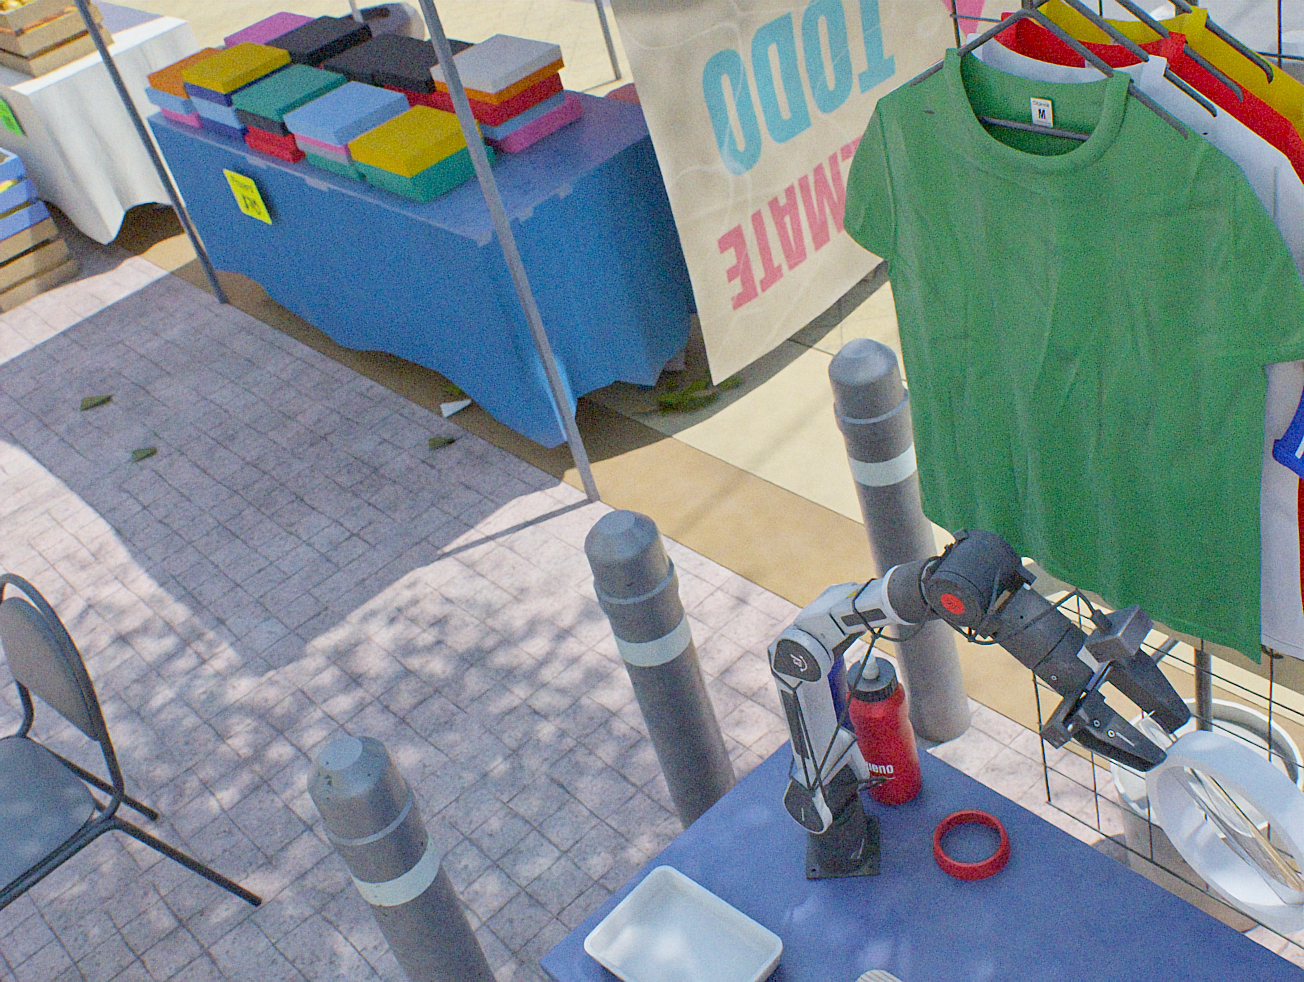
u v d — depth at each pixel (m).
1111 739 1.243
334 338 4.678
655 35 3.477
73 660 2.603
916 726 2.924
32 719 2.961
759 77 3.756
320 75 4.299
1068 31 1.527
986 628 1.284
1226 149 1.341
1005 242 1.559
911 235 1.659
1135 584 1.704
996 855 1.705
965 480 1.835
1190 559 1.612
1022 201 1.505
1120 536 1.669
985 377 1.702
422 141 3.762
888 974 1.637
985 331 1.663
